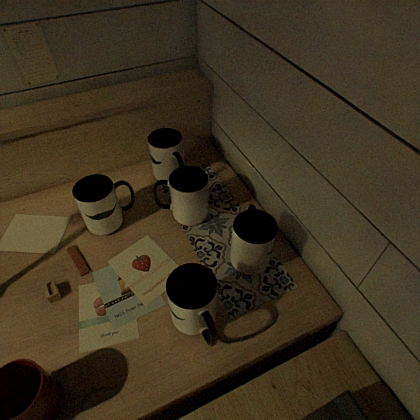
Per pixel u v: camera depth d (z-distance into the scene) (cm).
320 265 65.9
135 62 83.0
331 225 58.5
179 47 85.2
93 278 68.0
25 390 53.6
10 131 70.8
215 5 71.3
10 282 67.3
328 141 52.2
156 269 69.4
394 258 47.3
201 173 73.5
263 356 58.9
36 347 58.6
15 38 68.6
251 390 57.5
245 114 74.7
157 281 67.5
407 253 44.8
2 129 71.2
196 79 86.3
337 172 52.6
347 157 49.5
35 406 44.8
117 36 77.0
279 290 66.1
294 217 69.3
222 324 61.5
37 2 66.2
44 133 75.1
